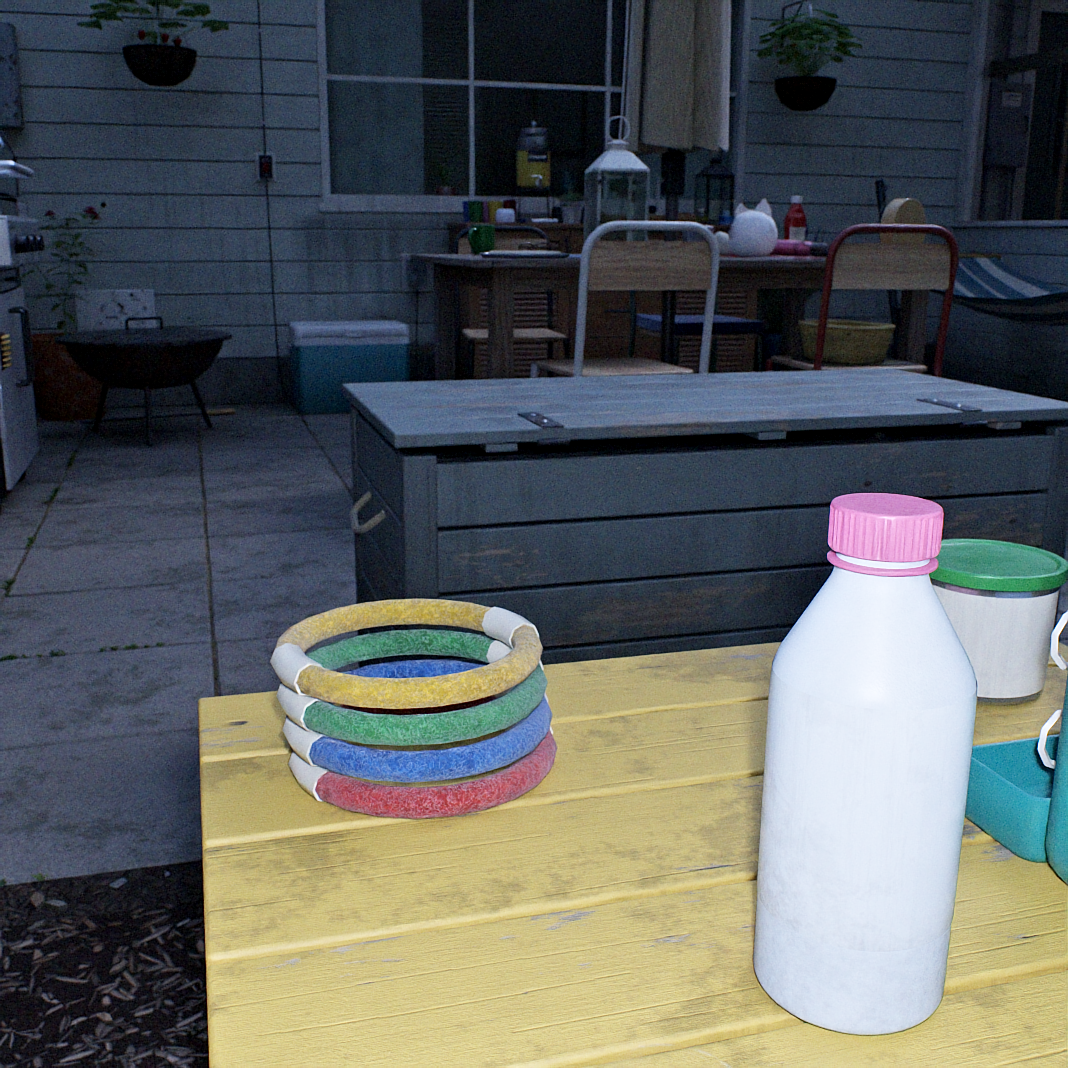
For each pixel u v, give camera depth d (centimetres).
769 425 166.3
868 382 208.6
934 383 208.0
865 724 39.1
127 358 441.2
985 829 56.6
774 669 42.4
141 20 518.0
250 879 52.5
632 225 289.9
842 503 40.7
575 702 72.8
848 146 628.6
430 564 157.4
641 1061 41.0
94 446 453.6
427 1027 42.7
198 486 383.0
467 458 157.4
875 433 229.5
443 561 158.2
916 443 174.6
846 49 588.8
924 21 621.3
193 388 486.8
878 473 174.0
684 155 364.5
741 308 584.5
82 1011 124.0
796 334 432.1
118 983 128.8
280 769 63.4
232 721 69.6
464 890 51.8
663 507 165.4
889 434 228.5
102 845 157.7
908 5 616.6
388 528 171.0
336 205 559.3
